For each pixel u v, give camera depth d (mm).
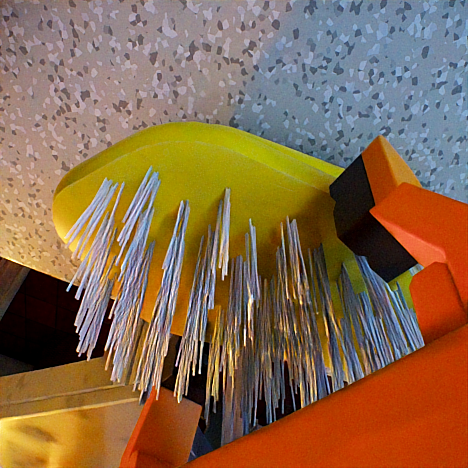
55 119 142
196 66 129
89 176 86
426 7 115
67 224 93
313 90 132
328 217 88
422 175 148
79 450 388
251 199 87
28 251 180
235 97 134
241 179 84
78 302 1536
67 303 1543
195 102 136
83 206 90
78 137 146
